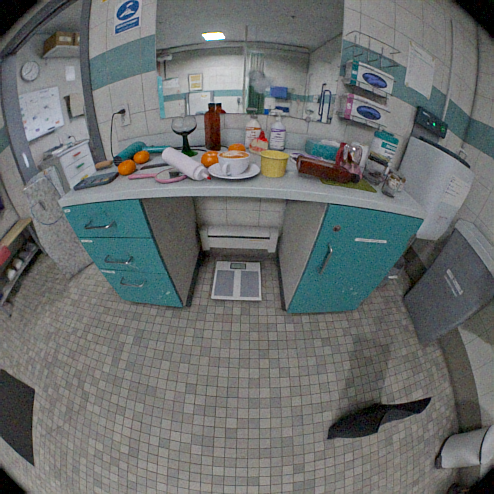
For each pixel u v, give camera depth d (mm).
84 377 653
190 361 838
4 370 395
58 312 898
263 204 1078
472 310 482
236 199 1057
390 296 1137
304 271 713
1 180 682
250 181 491
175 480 375
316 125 737
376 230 545
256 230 1175
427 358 752
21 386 405
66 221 949
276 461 486
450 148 631
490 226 476
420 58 322
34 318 802
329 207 496
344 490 306
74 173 1467
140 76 538
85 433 421
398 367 760
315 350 897
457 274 623
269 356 879
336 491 312
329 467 429
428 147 532
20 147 615
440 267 763
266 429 608
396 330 939
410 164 684
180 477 393
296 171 574
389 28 266
